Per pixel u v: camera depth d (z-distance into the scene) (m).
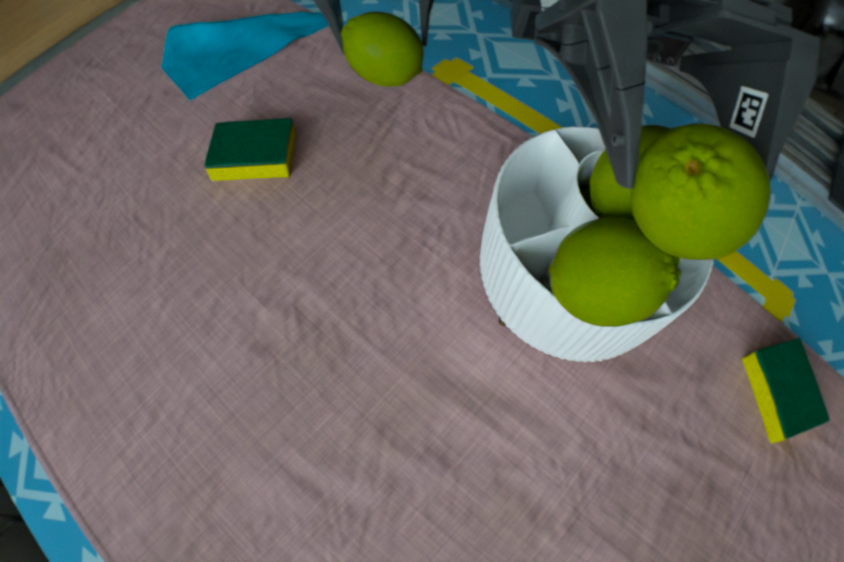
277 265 0.400
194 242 0.409
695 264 0.316
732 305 0.392
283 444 0.335
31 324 0.369
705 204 0.160
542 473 0.329
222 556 0.297
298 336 0.373
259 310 0.382
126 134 0.470
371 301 0.388
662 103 0.509
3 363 0.351
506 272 0.307
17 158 0.459
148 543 0.297
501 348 0.372
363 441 0.338
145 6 0.589
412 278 0.397
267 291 0.390
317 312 0.382
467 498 0.321
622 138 0.182
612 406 0.351
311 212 0.425
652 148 0.178
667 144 0.171
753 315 0.387
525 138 0.470
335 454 0.334
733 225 0.162
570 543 0.306
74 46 0.553
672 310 0.317
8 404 0.335
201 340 0.369
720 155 0.157
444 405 0.351
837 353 0.372
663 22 0.207
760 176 0.157
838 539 0.294
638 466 0.330
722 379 0.361
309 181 0.440
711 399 0.353
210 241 0.410
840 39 0.977
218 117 0.479
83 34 0.665
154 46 0.541
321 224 0.419
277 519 0.311
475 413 0.349
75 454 0.322
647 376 0.362
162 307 0.381
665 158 0.168
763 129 0.185
